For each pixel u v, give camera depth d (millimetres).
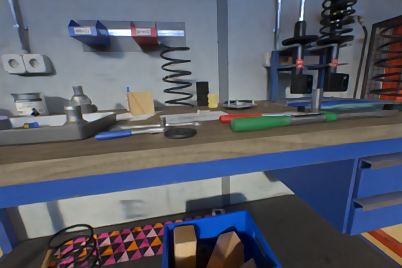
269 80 1112
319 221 1059
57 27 842
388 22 958
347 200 466
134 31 758
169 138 358
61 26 844
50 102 908
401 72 600
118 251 921
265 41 1050
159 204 1164
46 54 858
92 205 1078
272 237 964
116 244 964
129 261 866
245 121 369
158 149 301
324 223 1042
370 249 871
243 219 866
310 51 973
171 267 815
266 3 1001
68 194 313
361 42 1175
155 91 995
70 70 893
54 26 839
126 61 932
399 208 495
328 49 899
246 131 384
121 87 956
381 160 418
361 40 1172
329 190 519
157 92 998
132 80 959
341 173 476
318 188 560
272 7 1012
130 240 985
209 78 1036
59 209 1045
